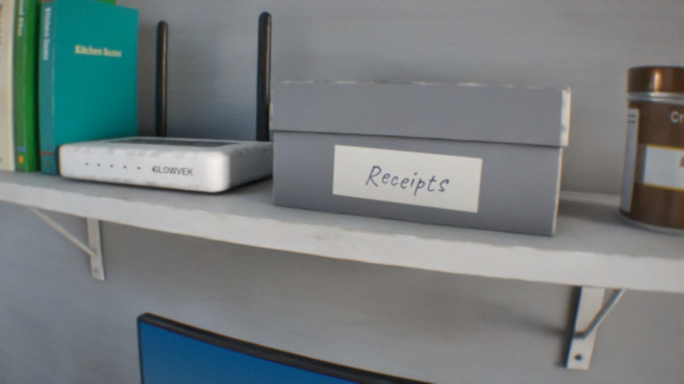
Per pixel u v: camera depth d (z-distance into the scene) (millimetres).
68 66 462
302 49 522
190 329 365
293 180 342
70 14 455
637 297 427
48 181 425
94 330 712
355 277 534
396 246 282
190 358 362
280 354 334
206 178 375
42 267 742
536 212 278
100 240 672
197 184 377
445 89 288
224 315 607
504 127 277
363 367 546
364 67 500
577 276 246
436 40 470
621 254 237
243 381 343
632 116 302
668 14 383
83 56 480
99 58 503
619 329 436
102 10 497
